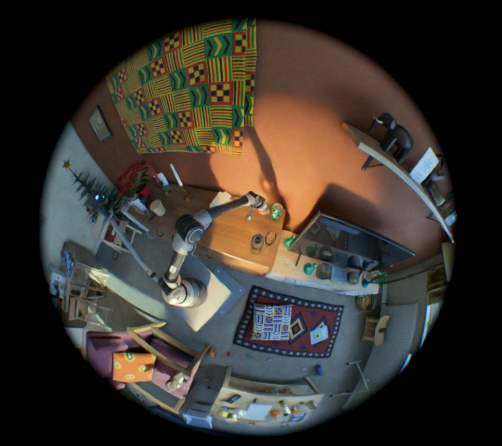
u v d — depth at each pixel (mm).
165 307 1212
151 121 421
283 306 1196
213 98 320
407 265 830
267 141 523
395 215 501
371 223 675
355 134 239
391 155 234
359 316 1101
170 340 808
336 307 1206
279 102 342
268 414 327
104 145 684
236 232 815
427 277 442
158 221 850
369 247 565
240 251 759
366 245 562
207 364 912
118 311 1053
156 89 260
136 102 296
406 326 435
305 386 633
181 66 182
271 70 228
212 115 391
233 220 854
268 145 541
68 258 552
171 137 520
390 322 730
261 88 306
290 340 1070
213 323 1176
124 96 236
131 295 1214
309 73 197
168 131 487
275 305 1216
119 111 313
